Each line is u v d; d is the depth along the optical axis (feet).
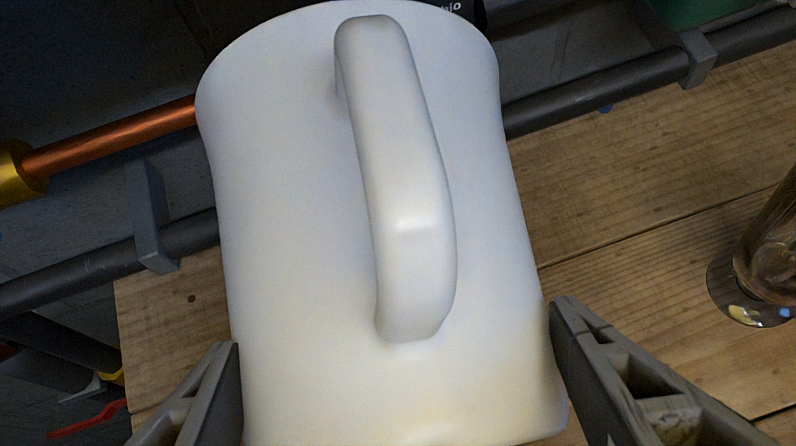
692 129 1.562
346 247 0.368
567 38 1.531
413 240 0.261
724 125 1.554
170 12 1.101
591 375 0.330
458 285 0.367
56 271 1.312
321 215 0.378
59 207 1.482
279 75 0.413
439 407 0.338
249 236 0.406
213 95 0.454
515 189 0.456
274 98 0.413
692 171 1.513
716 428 0.287
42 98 1.179
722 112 1.571
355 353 0.349
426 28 0.427
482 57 0.468
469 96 0.437
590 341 0.353
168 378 1.475
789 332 1.319
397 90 0.287
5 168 0.959
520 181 1.568
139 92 1.243
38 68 1.117
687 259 1.419
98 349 1.703
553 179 1.557
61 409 2.707
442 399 0.339
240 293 0.410
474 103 0.439
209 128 0.467
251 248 0.403
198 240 1.315
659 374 0.318
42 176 1.003
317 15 0.412
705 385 1.297
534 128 1.338
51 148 0.987
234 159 0.430
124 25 1.095
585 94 1.320
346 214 0.375
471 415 0.340
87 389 2.204
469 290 0.369
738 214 1.448
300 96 0.405
